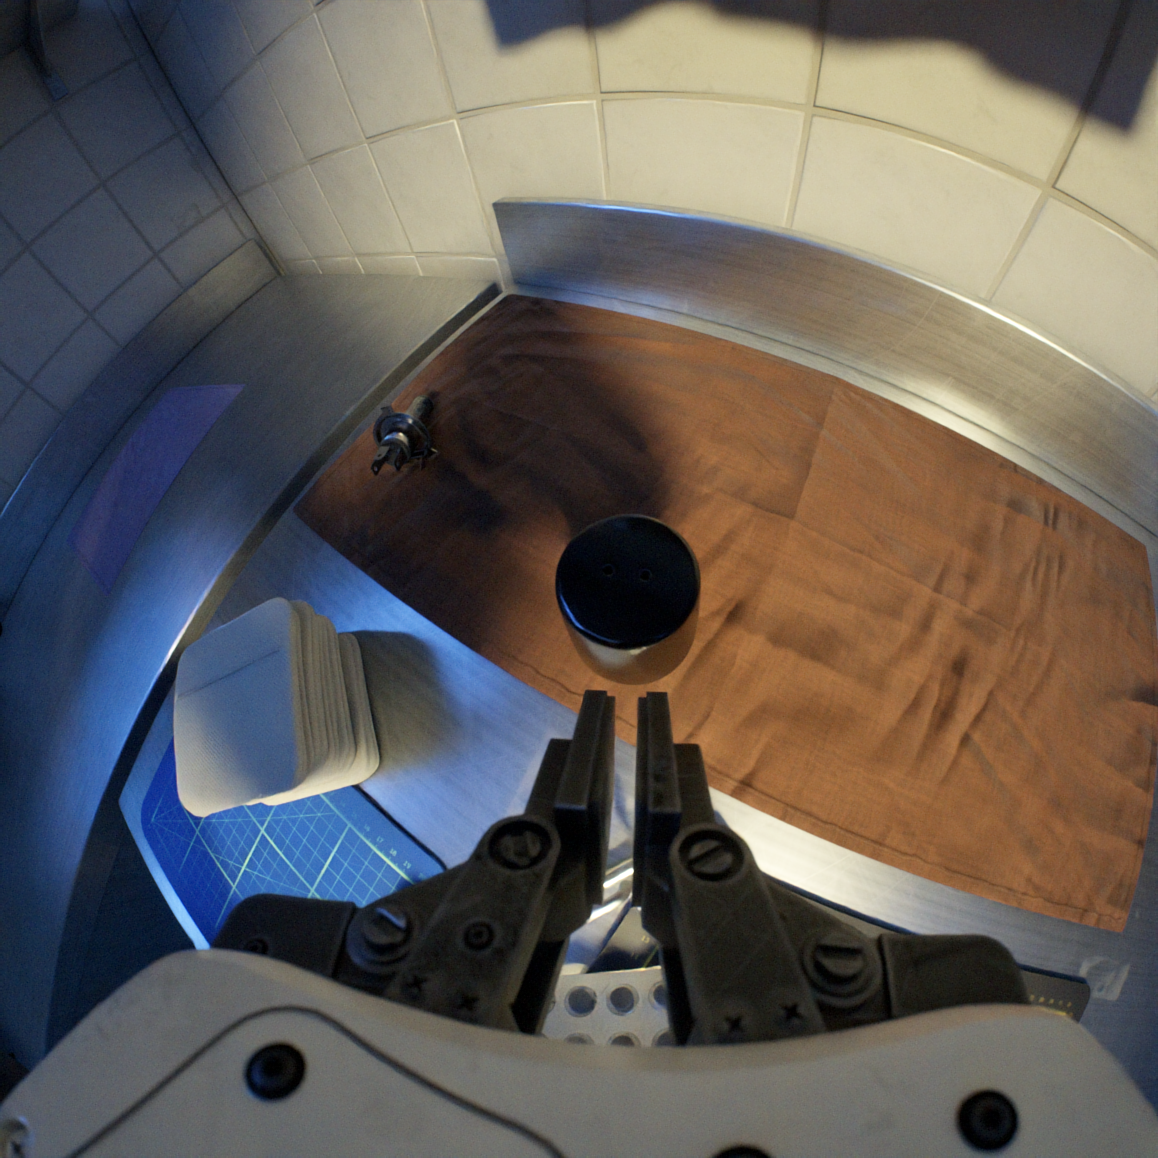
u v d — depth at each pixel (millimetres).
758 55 133
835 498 223
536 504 238
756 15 112
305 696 142
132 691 202
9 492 257
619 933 136
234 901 138
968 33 69
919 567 199
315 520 252
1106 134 63
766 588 199
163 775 171
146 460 337
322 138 278
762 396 264
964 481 221
